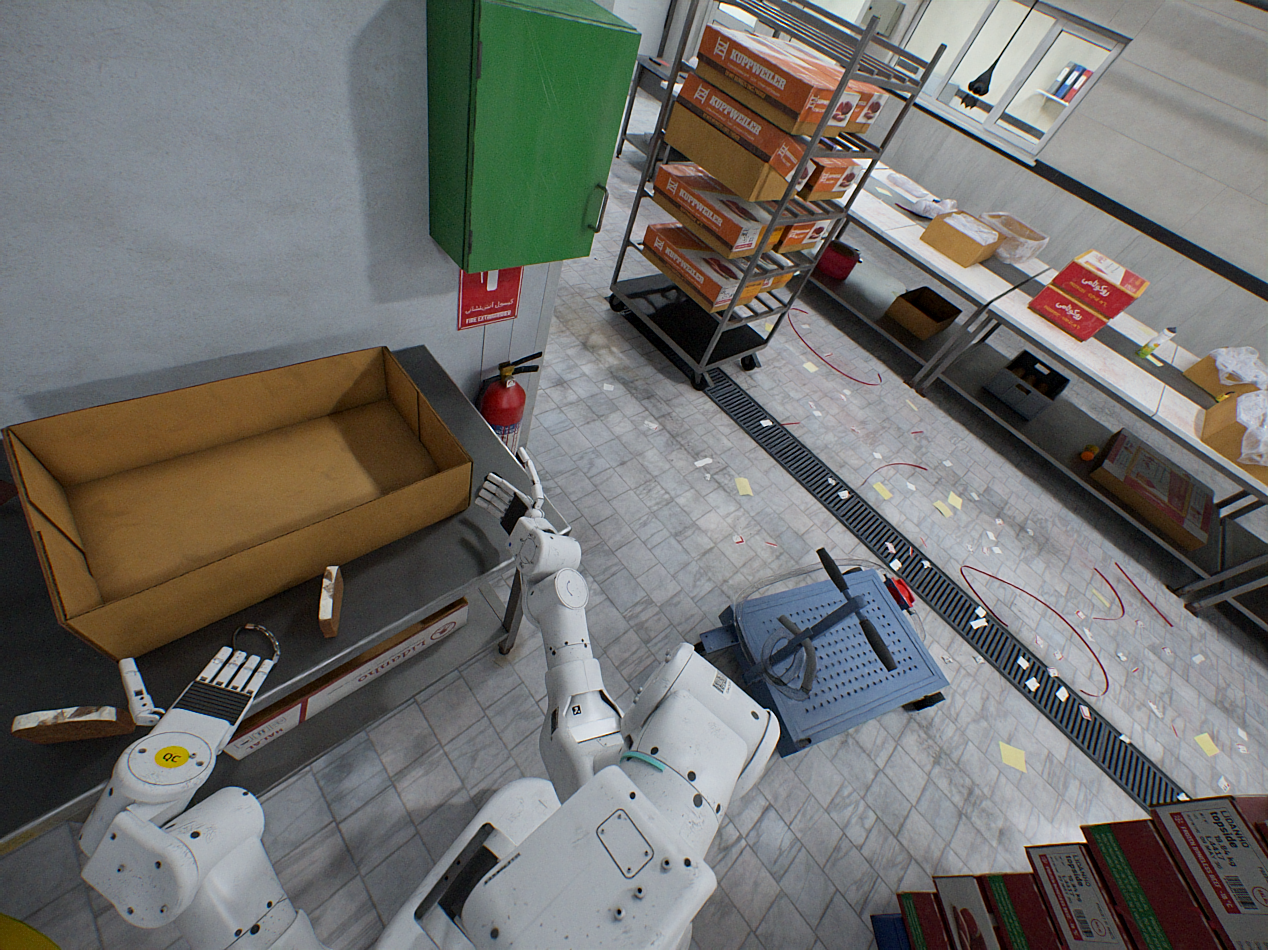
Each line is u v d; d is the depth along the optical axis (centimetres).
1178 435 269.3
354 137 94.4
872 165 244.5
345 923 124.3
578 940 27.2
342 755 144.7
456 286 133.3
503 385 159.1
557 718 74.9
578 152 108.4
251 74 79.4
